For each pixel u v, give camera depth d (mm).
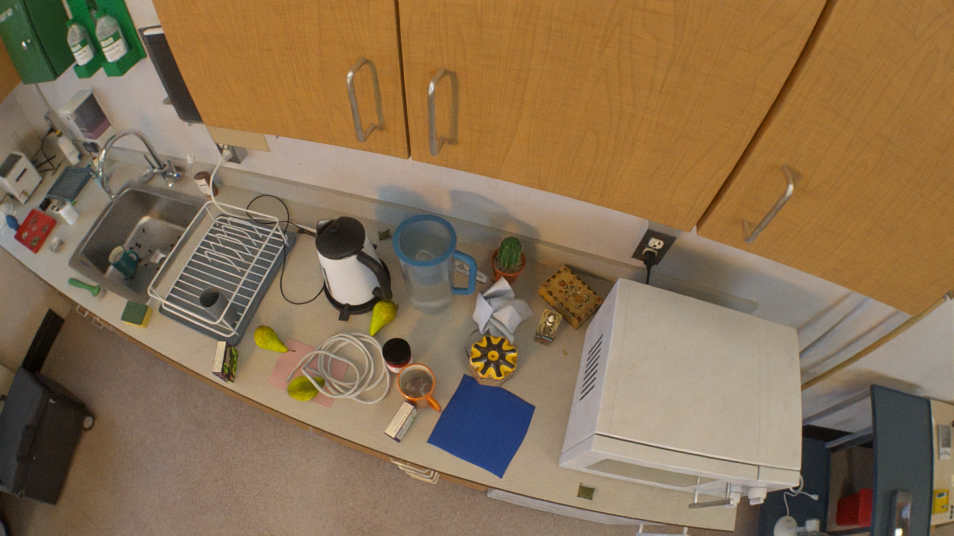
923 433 949
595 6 308
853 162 323
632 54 336
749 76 308
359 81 448
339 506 1574
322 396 943
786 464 628
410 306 1081
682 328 776
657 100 366
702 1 270
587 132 427
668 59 327
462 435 916
